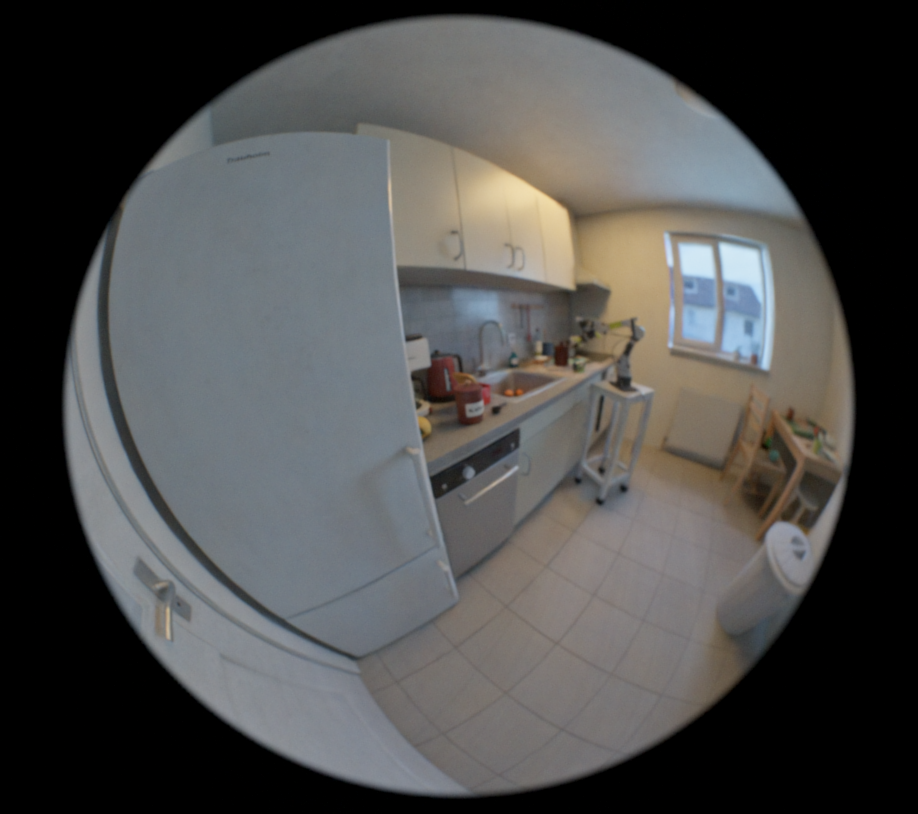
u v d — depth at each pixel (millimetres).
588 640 559
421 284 1095
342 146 207
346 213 281
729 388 1076
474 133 641
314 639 447
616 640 501
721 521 785
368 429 425
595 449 2018
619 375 1196
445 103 396
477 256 893
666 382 1610
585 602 758
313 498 373
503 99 359
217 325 207
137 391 110
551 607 786
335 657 439
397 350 426
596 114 315
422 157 572
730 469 1122
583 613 704
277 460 317
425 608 713
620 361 1166
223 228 154
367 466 440
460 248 786
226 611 178
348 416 393
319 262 287
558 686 382
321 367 342
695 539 798
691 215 791
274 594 316
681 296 1275
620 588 760
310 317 308
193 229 112
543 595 861
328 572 414
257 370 270
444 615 822
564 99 281
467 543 911
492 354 1558
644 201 1004
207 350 204
